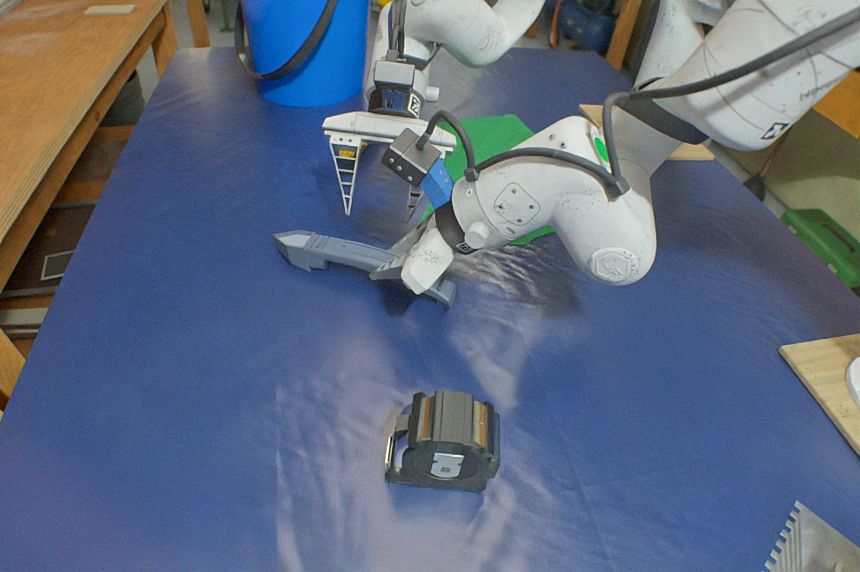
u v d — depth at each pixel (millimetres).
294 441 445
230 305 554
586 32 3046
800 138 2115
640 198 424
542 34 3693
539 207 408
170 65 1020
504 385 508
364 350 526
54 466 402
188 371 486
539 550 391
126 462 412
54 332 503
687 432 481
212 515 389
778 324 602
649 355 550
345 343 530
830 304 638
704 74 309
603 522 411
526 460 450
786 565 389
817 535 409
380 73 510
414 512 408
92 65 861
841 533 412
